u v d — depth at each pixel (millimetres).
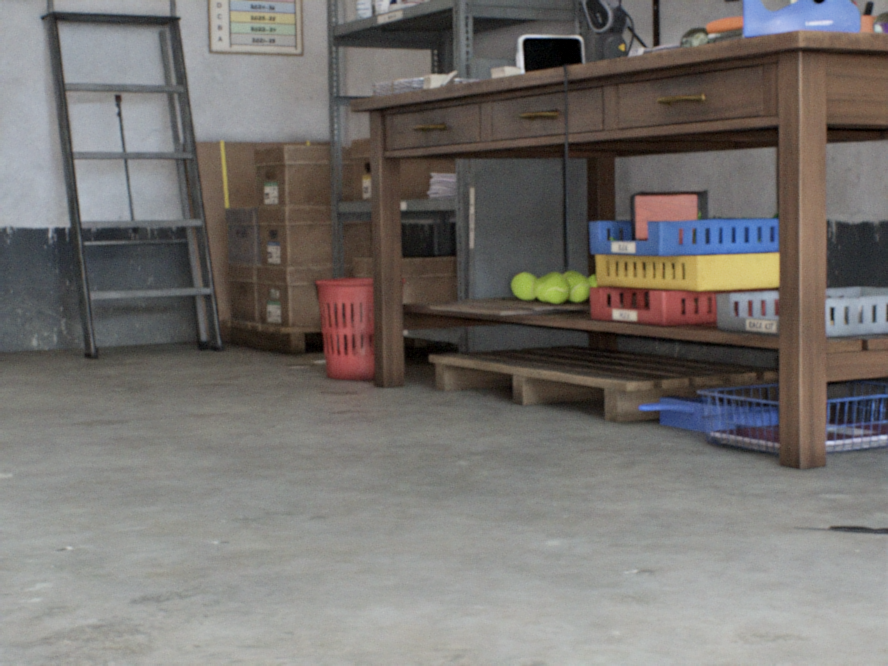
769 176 4144
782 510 2517
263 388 4411
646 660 1696
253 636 1820
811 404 2900
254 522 2494
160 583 2091
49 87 5793
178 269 6053
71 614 1936
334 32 5357
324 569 2156
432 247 5761
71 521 2528
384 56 6018
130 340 5983
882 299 3087
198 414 3860
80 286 5487
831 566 2122
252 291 5736
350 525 2457
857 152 3859
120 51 5905
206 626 1868
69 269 5863
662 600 1954
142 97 5953
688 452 3128
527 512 2537
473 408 3884
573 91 3502
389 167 4327
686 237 3409
